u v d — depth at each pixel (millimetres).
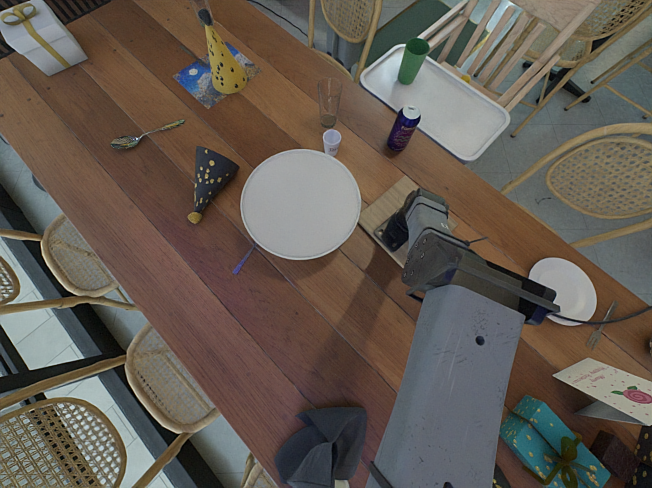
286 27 1870
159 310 553
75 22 805
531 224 633
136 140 677
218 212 624
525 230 628
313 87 748
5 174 1464
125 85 734
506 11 813
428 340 173
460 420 151
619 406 426
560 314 557
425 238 265
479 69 1711
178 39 795
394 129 625
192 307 556
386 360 533
